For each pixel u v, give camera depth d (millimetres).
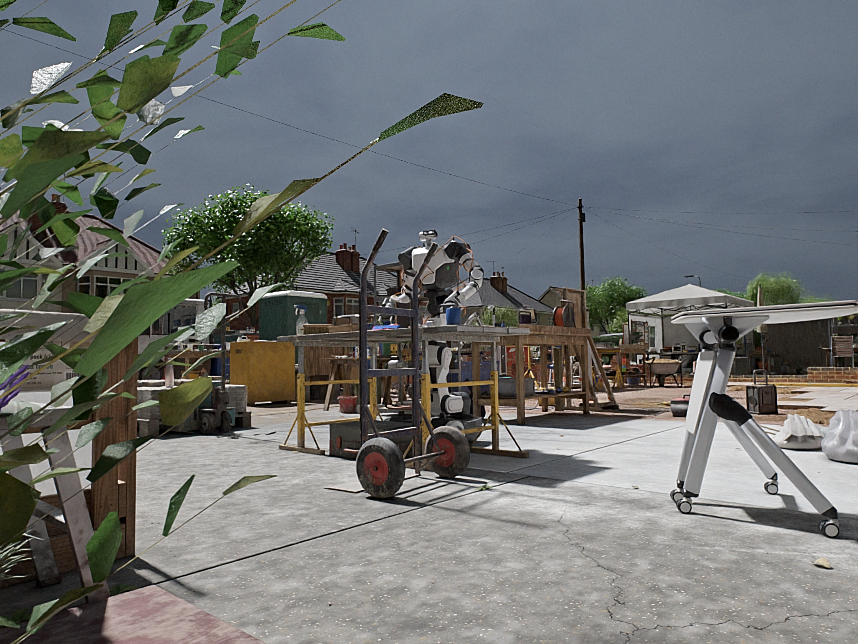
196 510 2439
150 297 66
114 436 1845
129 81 122
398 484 2532
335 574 1677
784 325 19230
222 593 1551
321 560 1798
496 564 1738
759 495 2545
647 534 2009
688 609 1407
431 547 1906
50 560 1628
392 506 2454
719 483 2798
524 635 1288
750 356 17109
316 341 4124
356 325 3858
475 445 4178
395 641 1270
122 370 1916
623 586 1555
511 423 5583
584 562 1743
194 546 1956
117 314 64
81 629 1190
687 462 2451
